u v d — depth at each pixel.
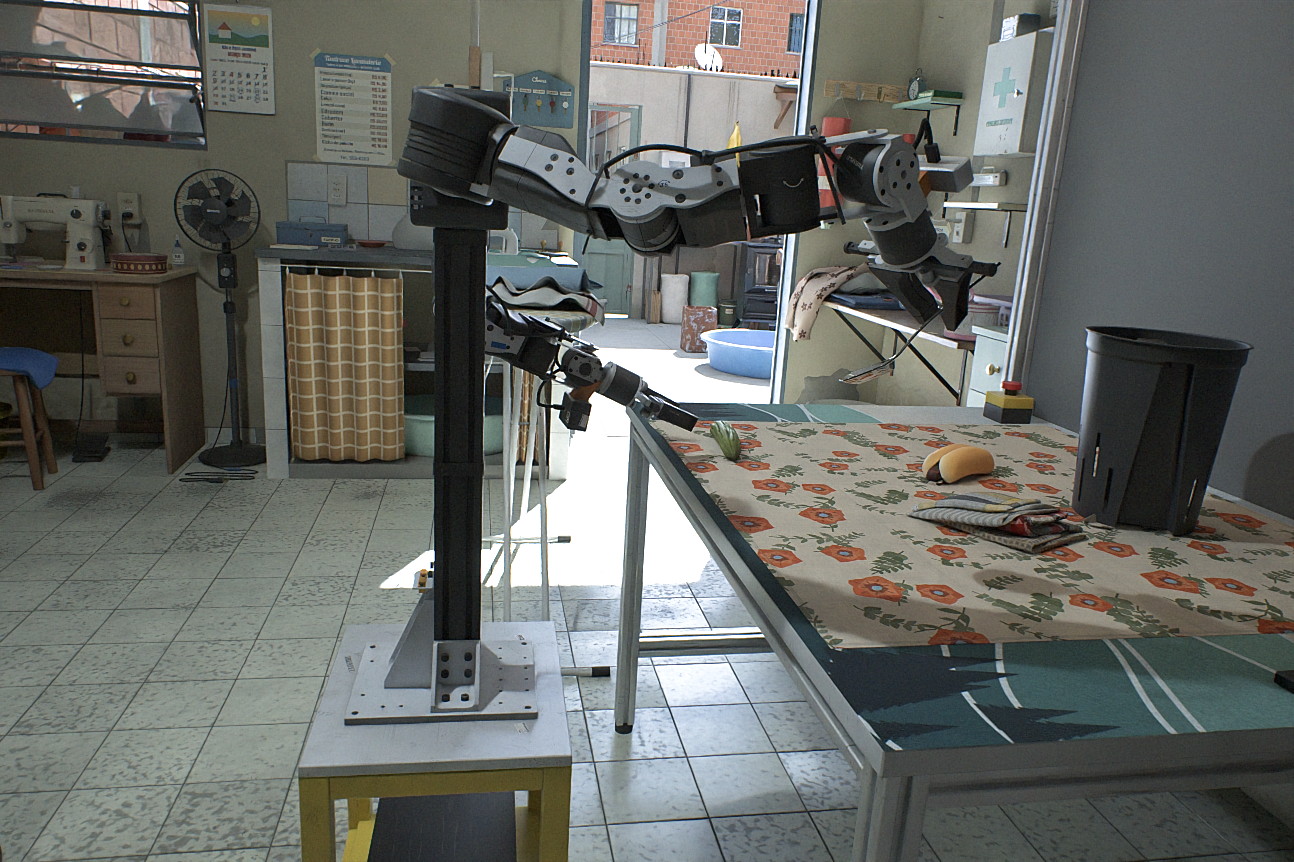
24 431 3.231
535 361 1.368
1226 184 1.464
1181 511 1.217
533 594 2.673
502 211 1.043
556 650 1.364
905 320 3.368
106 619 2.378
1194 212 1.528
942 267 0.878
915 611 0.948
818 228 4.227
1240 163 1.438
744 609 2.658
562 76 3.870
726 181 0.828
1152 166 1.624
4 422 3.674
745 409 1.853
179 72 6.706
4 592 2.489
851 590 0.991
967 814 1.800
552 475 3.754
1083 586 1.041
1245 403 1.424
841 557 1.085
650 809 1.758
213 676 2.134
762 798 1.811
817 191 0.849
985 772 0.735
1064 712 0.770
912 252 0.873
